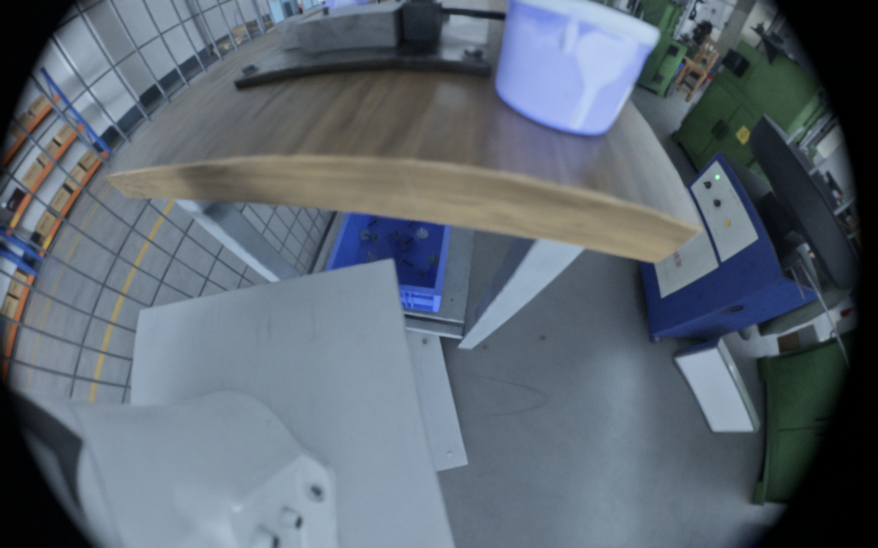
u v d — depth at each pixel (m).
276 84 0.181
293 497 0.119
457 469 0.654
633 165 0.123
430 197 0.139
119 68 1.730
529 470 0.637
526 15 0.091
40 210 1.111
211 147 0.140
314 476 0.134
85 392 0.609
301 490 0.128
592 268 0.965
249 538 0.067
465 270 0.774
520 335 0.852
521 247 0.266
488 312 0.424
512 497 0.596
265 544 0.069
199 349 0.181
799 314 0.364
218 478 0.075
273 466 0.111
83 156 1.520
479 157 0.120
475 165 0.117
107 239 1.129
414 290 0.588
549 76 0.109
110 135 2.100
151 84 2.521
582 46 0.085
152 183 0.162
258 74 0.178
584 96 0.109
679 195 0.114
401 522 0.126
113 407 0.059
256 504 0.084
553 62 0.101
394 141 0.127
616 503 0.529
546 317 0.878
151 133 0.179
